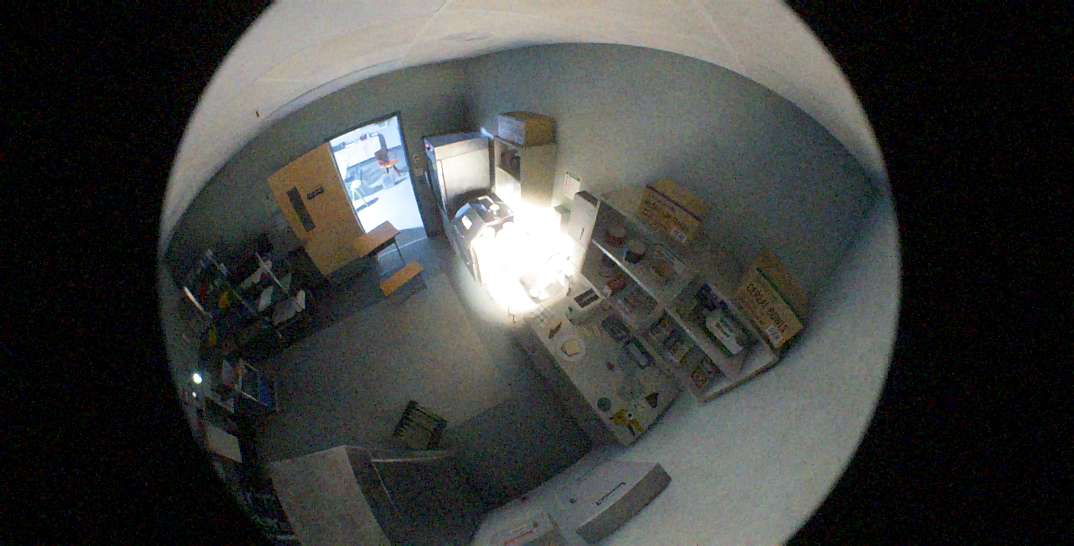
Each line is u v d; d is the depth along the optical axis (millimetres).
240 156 840
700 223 722
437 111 2380
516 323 2185
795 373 313
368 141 6225
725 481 256
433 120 2440
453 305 2835
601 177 1328
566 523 581
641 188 1113
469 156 2371
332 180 2044
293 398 1607
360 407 1823
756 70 242
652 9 229
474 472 1576
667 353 1003
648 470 523
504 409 2037
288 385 1694
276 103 456
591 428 1598
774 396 352
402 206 4384
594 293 1669
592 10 346
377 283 2998
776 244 561
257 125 548
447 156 2222
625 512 417
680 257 768
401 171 5707
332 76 679
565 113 1302
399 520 398
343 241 2635
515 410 2035
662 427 1018
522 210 1783
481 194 2829
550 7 366
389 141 7100
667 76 648
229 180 837
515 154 1627
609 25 459
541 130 1404
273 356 1876
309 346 2163
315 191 1938
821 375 182
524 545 403
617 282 1275
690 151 773
